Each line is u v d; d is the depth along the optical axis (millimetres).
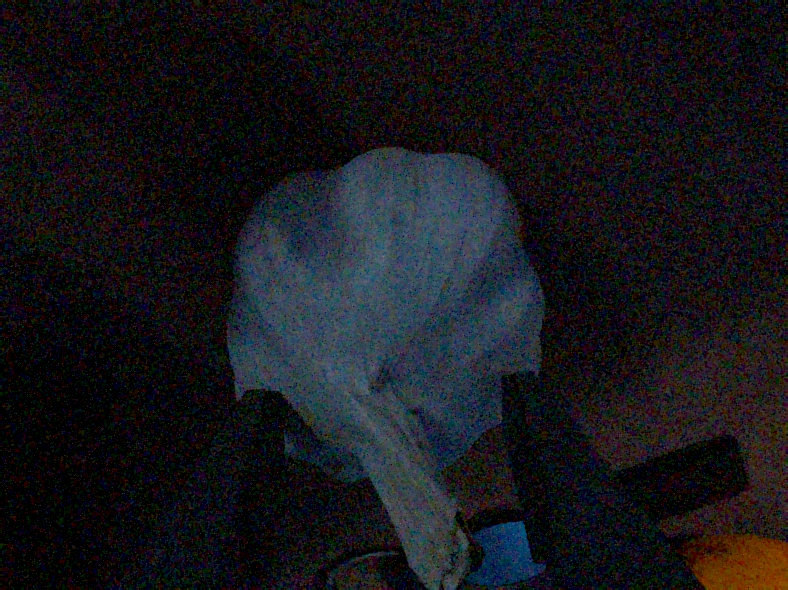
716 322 206
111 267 176
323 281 138
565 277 192
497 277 142
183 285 181
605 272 192
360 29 150
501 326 144
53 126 155
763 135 174
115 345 190
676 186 179
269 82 155
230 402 205
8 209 165
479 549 126
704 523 261
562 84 161
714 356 214
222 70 152
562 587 110
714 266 195
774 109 170
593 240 186
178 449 213
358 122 162
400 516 128
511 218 146
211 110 157
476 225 141
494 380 147
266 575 252
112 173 163
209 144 161
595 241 186
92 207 167
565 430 127
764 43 161
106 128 157
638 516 107
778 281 200
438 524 123
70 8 142
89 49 147
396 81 157
